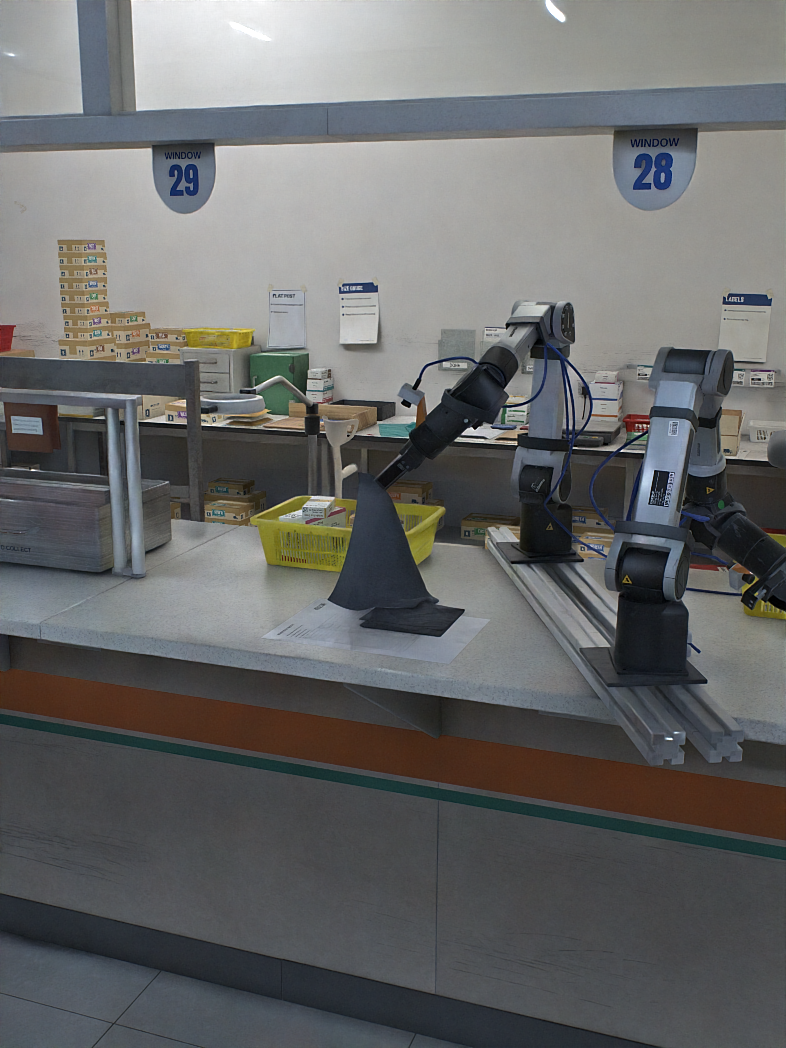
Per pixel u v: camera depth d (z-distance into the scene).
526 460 1.957
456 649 1.632
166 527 2.188
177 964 2.476
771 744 1.918
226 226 5.779
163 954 2.483
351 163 5.480
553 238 5.230
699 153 4.934
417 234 5.446
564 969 2.152
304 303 5.724
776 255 4.919
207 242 5.835
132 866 2.463
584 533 4.993
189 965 2.465
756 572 1.584
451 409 1.705
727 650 1.634
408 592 1.844
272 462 5.990
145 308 6.046
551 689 1.485
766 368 5.037
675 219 5.028
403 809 2.196
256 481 6.048
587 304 5.243
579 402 5.358
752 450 4.725
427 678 1.533
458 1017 2.255
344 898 2.290
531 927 2.157
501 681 1.512
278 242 5.701
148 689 2.341
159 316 6.028
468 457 5.609
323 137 2.490
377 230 5.510
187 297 5.945
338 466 4.060
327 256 5.628
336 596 1.846
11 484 2.023
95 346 5.546
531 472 1.952
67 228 6.101
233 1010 2.368
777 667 1.568
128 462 1.936
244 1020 2.337
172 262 5.930
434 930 2.233
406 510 2.159
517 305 1.881
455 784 2.143
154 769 2.383
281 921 2.357
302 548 2.027
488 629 1.720
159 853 2.429
